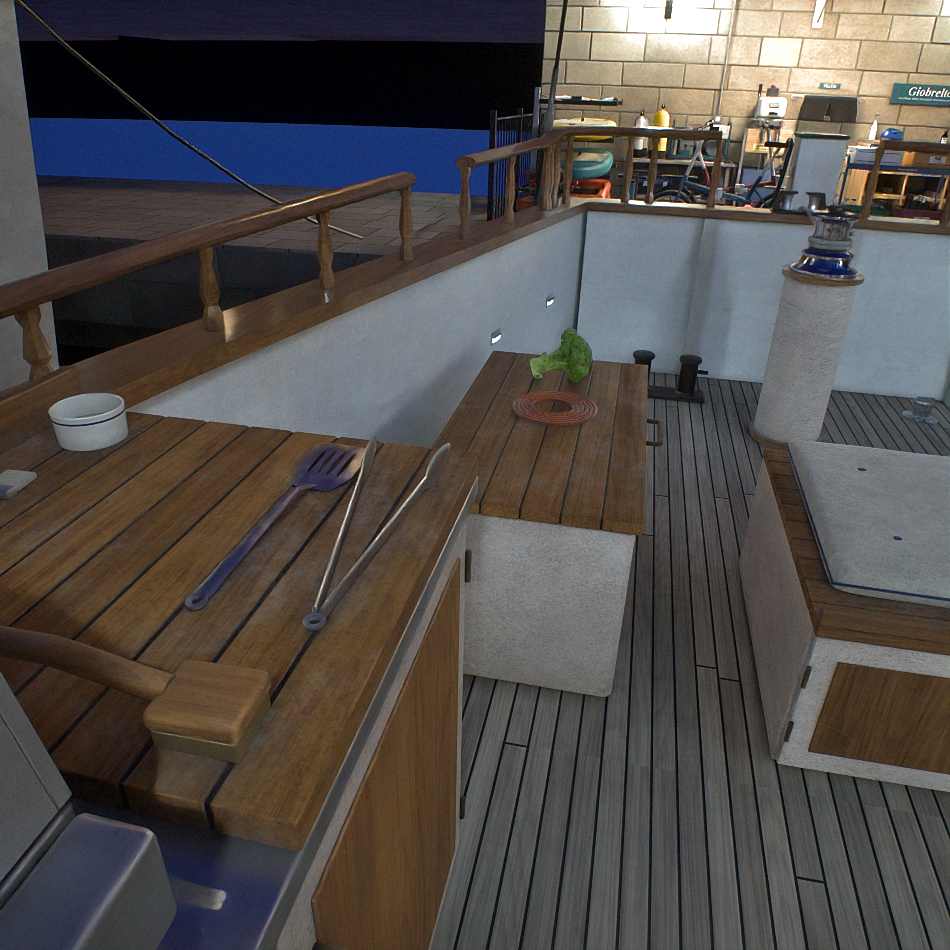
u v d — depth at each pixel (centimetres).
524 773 150.1
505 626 161.9
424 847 92.1
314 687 56.1
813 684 135.6
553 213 299.9
